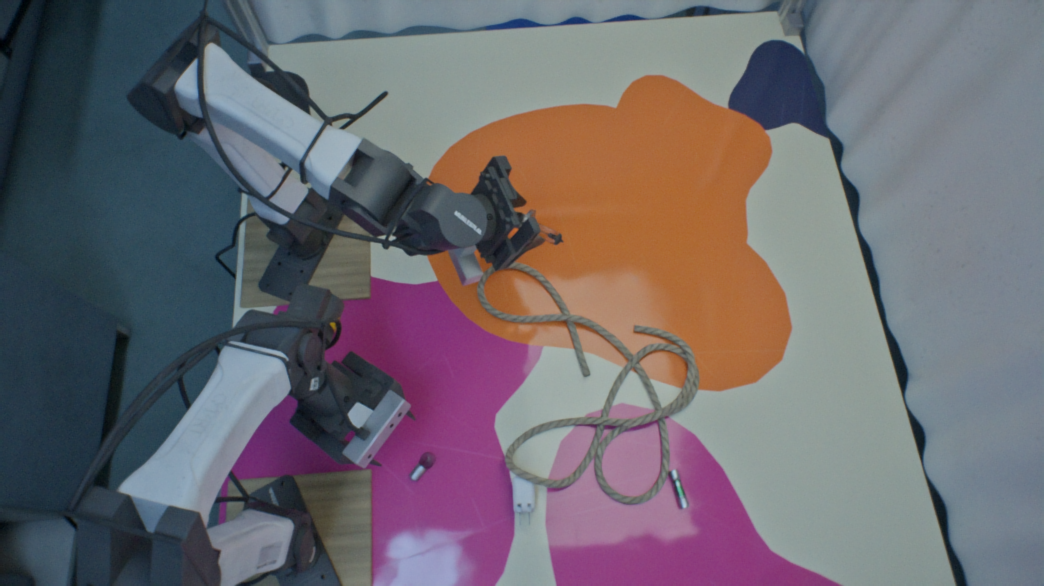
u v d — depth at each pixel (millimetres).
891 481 977
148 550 581
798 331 1057
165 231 2043
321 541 939
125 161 2130
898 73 1003
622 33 1264
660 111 1202
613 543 950
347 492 967
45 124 2181
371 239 727
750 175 1155
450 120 1198
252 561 727
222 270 1997
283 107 713
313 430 859
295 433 1006
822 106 1405
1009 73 777
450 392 1027
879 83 1046
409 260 1104
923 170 942
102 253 2019
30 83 2238
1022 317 797
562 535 954
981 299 859
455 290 1085
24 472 1448
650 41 1257
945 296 920
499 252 847
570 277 1092
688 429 1005
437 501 971
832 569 936
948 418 942
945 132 895
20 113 2196
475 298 1080
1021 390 802
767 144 1177
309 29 1257
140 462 1803
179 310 1954
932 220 944
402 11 1232
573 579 934
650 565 939
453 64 1241
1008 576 849
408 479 982
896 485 975
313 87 1225
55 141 2158
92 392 1701
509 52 1250
